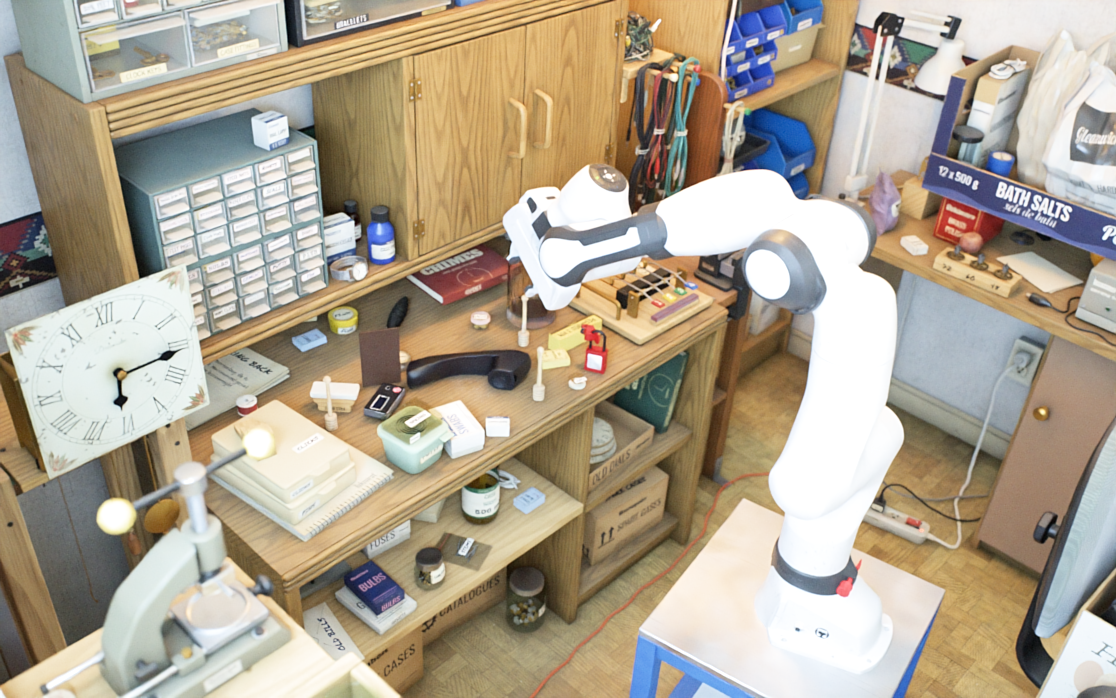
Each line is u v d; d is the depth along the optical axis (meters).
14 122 1.602
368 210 1.962
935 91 2.435
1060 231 2.185
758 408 3.032
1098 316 2.131
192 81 1.466
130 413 1.399
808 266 1.377
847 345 1.417
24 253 1.707
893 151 2.762
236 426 1.663
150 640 0.988
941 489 2.783
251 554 1.600
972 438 2.931
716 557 1.854
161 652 1.006
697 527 2.627
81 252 1.604
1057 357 2.240
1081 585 1.488
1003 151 2.484
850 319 1.402
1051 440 2.327
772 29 2.448
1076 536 1.432
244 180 1.663
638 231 1.556
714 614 1.748
